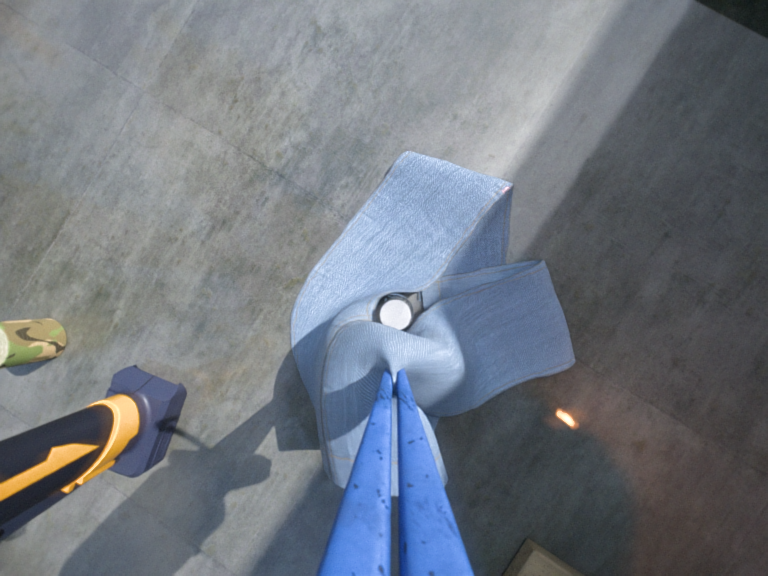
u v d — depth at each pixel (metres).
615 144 0.295
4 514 0.183
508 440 0.296
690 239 0.289
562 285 0.295
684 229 0.290
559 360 0.277
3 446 0.187
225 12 0.320
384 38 0.310
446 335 0.206
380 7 0.311
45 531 0.323
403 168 0.291
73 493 0.322
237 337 0.314
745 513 0.282
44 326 0.309
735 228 0.287
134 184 0.323
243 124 0.317
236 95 0.318
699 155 0.290
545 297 0.275
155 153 0.322
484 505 0.296
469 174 0.278
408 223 0.300
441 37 0.306
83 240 0.326
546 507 0.293
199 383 0.315
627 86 0.295
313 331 0.302
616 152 0.294
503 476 0.296
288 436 0.309
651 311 0.290
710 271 0.288
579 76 0.298
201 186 0.319
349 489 0.078
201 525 0.313
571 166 0.297
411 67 0.308
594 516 0.290
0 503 0.178
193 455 0.315
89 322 0.324
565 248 0.296
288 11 0.316
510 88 0.301
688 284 0.289
